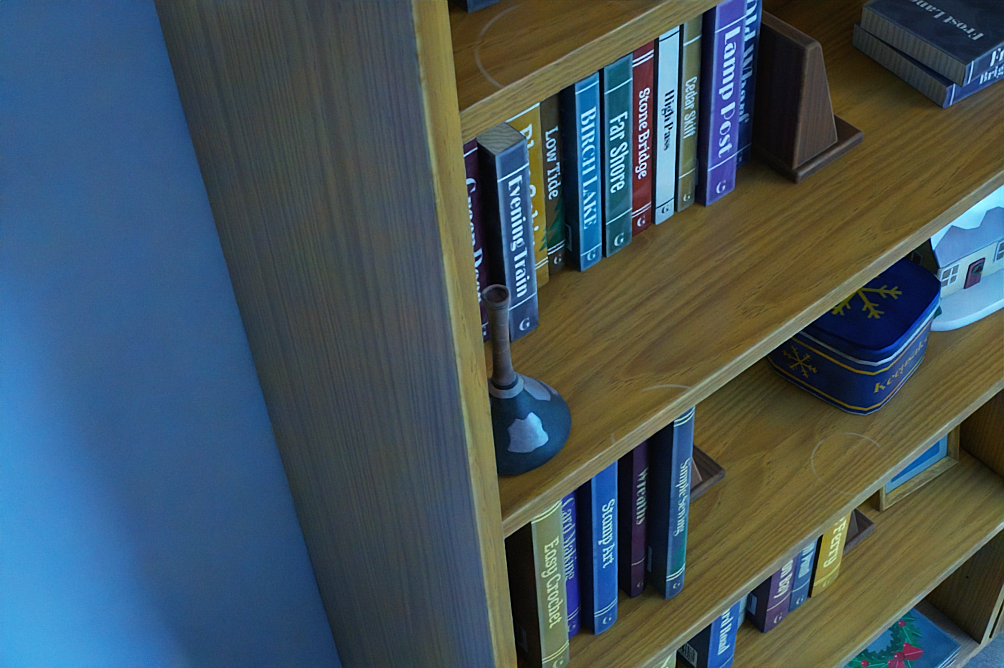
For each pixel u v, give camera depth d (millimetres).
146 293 994
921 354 1356
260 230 903
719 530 1255
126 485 1091
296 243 858
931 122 1119
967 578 1850
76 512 1072
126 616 1182
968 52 1107
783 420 1334
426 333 760
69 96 861
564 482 907
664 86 967
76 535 1086
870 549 1631
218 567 1225
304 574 1315
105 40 855
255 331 1035
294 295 914
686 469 1087
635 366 965
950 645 1890
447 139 645
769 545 1240
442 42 608
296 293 909
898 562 1616
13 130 848
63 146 879
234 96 814
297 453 1119
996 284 1416
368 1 613
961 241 1363
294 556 1288
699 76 986
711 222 1056
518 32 689
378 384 869
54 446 1019
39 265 919
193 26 810
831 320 1293
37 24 818
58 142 875
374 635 1231
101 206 925
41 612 1110
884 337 1275
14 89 833
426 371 789
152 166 933
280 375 1041
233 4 743
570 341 984
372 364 859
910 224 1042
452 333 731
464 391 767
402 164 673
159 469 1106
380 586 1123
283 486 1219
